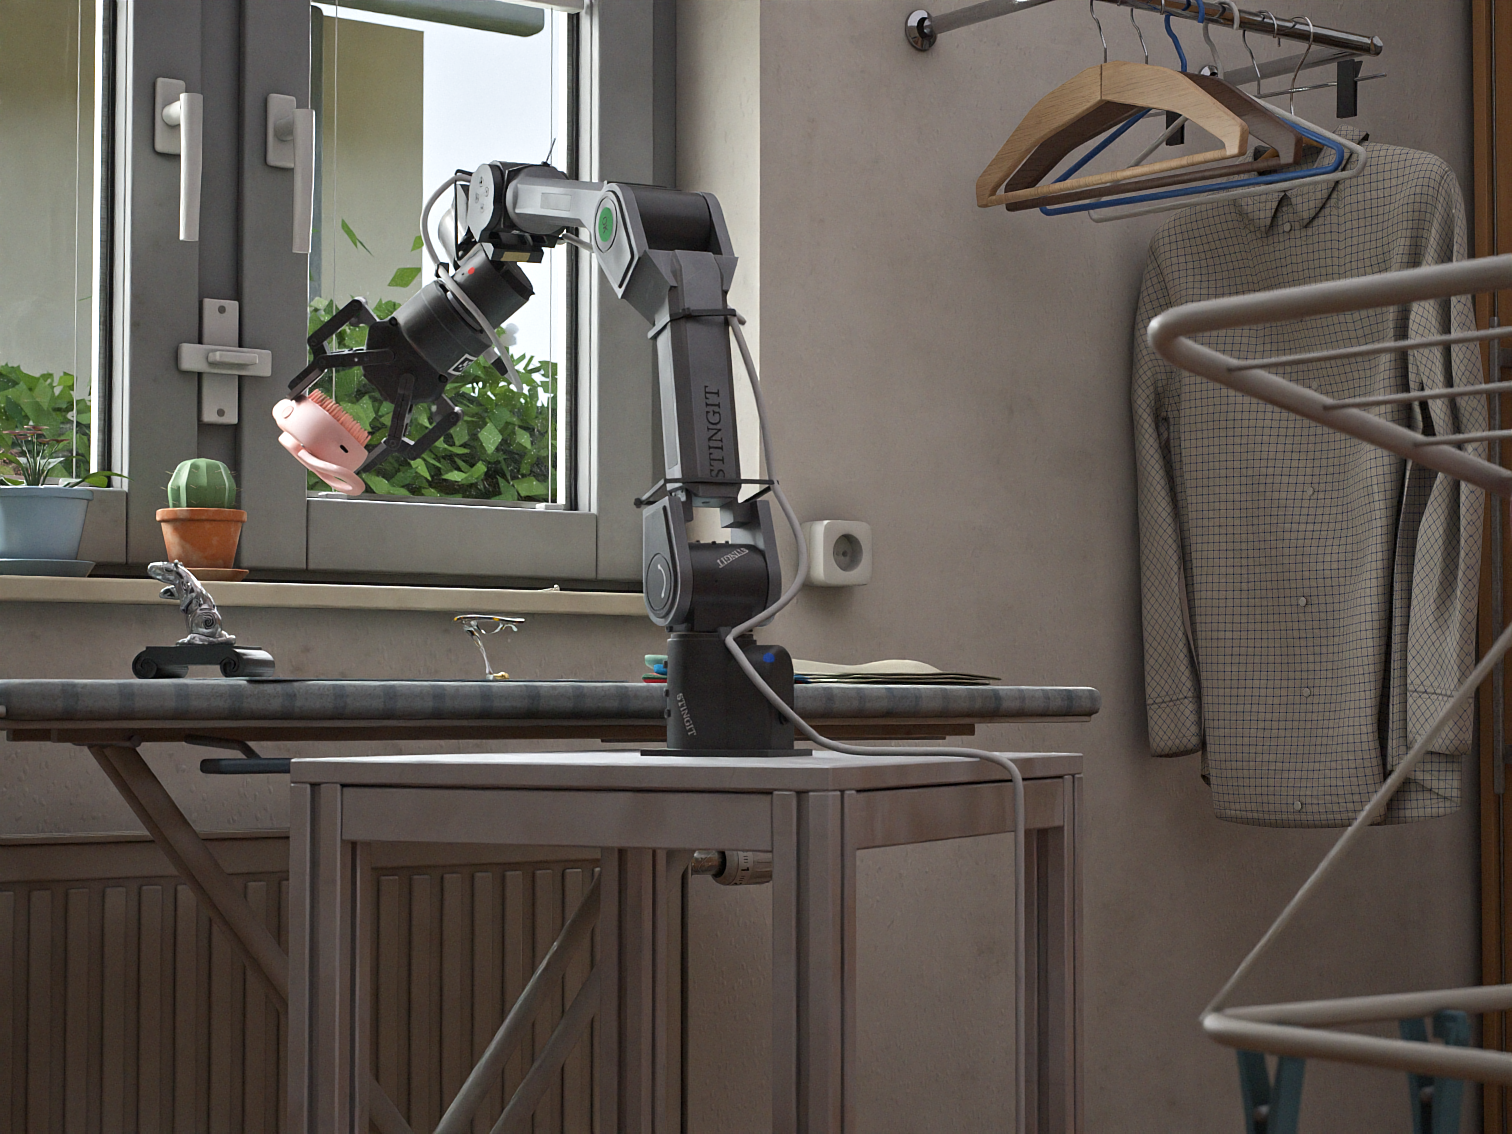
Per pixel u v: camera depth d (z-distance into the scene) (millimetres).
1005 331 3177
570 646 2816
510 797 1828
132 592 2513
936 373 3114
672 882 2430
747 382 2985
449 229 2438
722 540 3013
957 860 3108
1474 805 3629
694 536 3054
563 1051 2357
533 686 2191
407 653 2706
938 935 3088
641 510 3034
